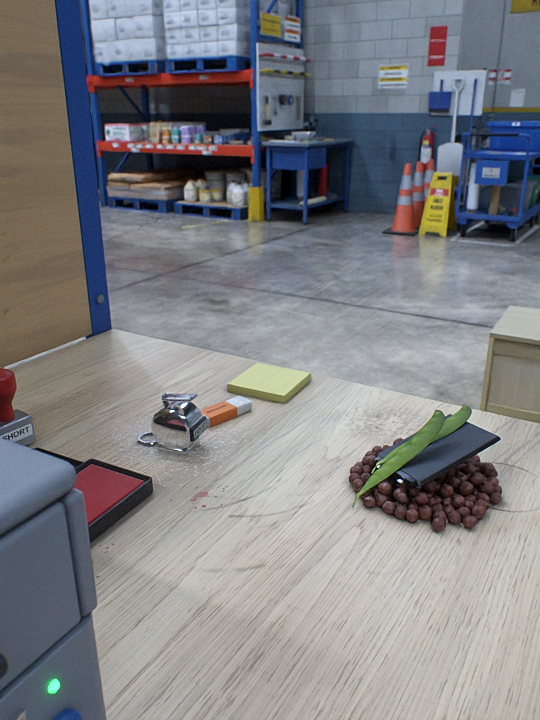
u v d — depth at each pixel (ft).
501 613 1.391
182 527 1.681
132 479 1.815
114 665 1.263
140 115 29.896
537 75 34.048
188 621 1.371
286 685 1.218
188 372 2.676
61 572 0.824
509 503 1.780
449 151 24.015
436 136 24.333
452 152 23.974
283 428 2.203
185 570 1.524
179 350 2.922
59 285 2.890
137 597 1.439
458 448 1.781
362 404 2.381
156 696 1.196
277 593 1.450
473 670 1.250
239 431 2.183
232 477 1.909
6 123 2.511
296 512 1.742
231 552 1.585
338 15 24.798
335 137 26.432
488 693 1.200
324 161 24.320
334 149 26.621
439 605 1.414
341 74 25.469
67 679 0.873
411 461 1.794
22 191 2.632
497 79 35.089
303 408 2.350
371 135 25.622
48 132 2.686
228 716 1.156
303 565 1.539
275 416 2.289
